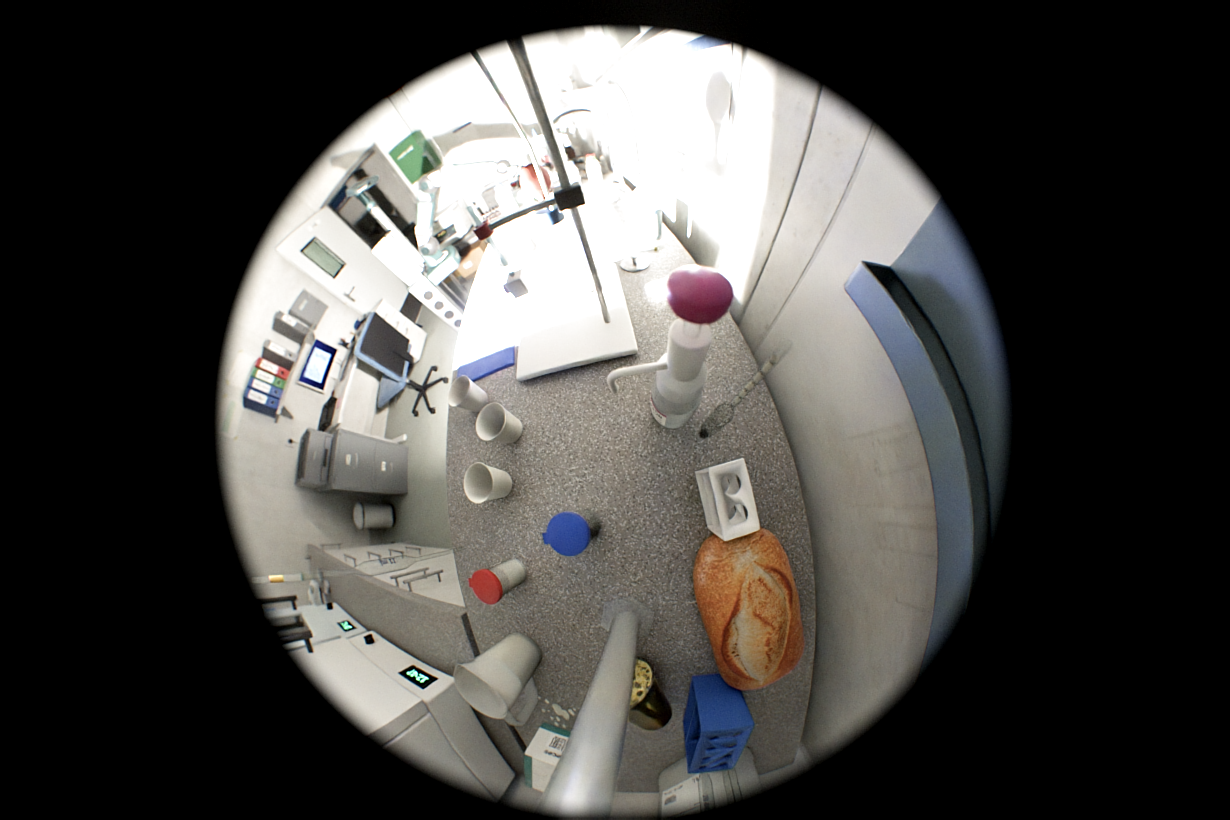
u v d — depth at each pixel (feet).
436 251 2.377
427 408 5.362
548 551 0.957
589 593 0.869
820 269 0.526
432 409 5.110
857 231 0.291
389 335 3.414
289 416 2.072
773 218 0.611
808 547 0.740
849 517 0.623
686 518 0.904
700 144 0.670
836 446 0.707
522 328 1.288
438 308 3.002
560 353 1.170
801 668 0.506
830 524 0.751
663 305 1.240
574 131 3.224
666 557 0.869
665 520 0.917
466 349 1.435
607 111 1.343
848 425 0.621
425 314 7.159
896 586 0.291
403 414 5.589
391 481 4.250
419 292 2.526
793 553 0.751
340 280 3.122
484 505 1.076
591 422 1.103
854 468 0.603
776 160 0.379
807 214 0.437
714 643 0.574
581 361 1.136
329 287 2.769
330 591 1.097
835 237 0.385
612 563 0.898
